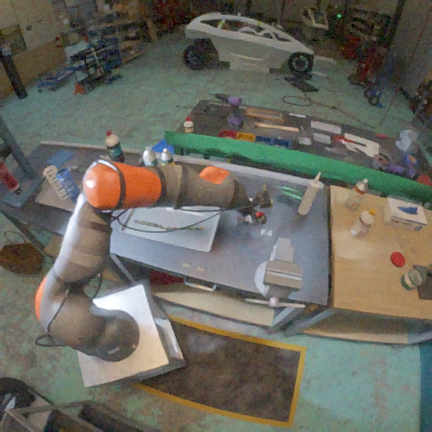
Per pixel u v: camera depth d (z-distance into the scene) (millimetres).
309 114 3550
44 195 1181
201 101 1858
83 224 542
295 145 1439
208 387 1276
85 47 9104
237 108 1465
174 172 652
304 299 815
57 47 6615
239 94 4000
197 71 4948
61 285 531
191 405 1200
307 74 4626
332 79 4928
